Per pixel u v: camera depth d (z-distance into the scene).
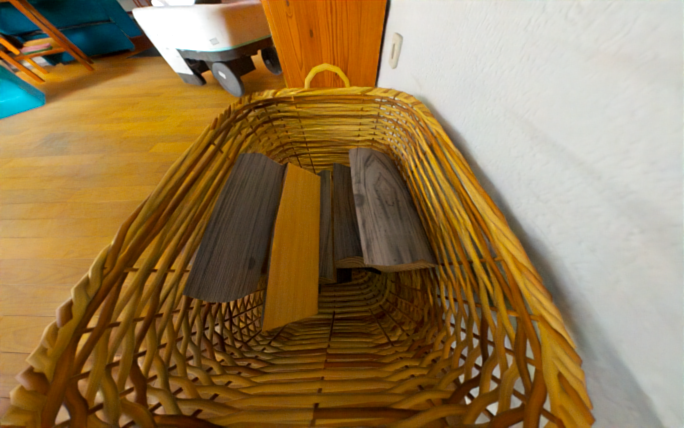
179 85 1.069
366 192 0.228
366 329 0.268
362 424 0.247
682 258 0.073
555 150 0.124
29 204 0.495
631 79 0.086
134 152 0.648
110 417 0.096
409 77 0.393
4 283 0.358
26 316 0.322
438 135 0.228
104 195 0.516
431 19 0.287
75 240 0.424
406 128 0.318
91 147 0.672
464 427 0.095
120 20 1.470
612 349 0.095
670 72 0.074
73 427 0.083
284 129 0.369
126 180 0.556
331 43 0.582
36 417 0.078
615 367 0.093
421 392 0.126
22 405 0.077
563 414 0.079
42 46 1.109
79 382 0.268
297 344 0.222
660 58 0.076
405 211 0.219
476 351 0.138
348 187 0.337
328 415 0.113
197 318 0.185
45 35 1.270
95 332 0.109
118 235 0.132
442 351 0.165
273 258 0.192
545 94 0.128
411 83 0.383
